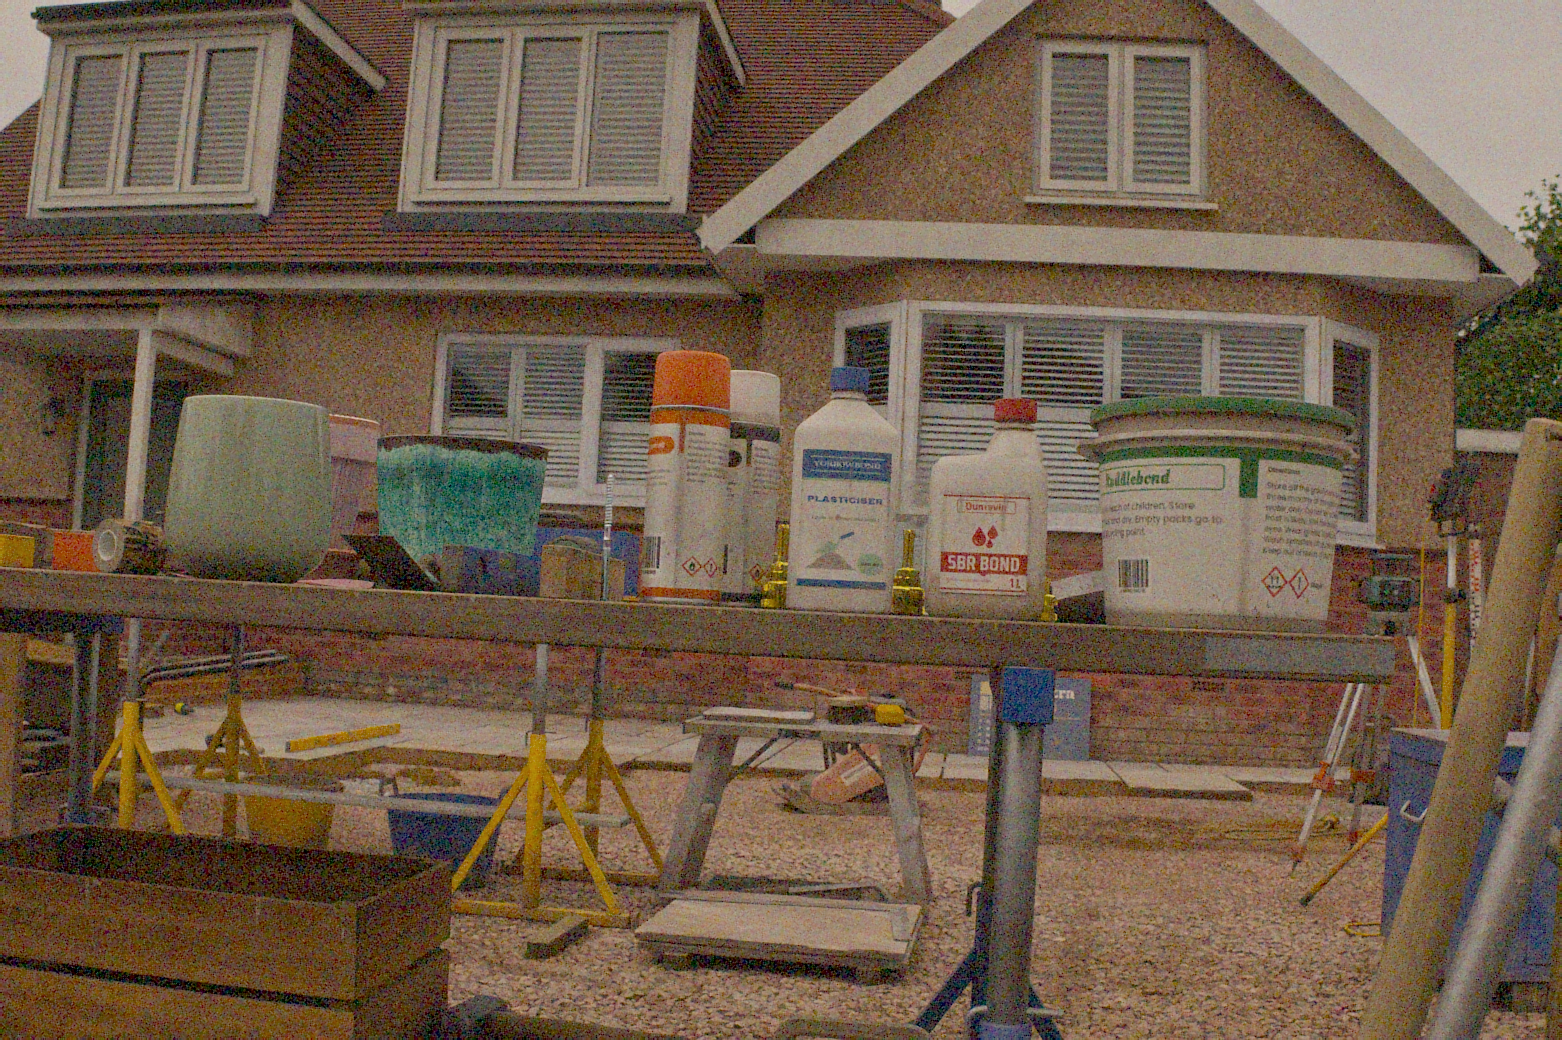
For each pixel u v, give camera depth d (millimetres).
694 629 1264
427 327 11043
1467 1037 821
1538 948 3115
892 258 9303
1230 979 3482
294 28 11845
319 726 8483
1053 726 8929
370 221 11404
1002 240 9119
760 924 3541
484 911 3844
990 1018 1226
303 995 1579
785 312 9777
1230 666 1212
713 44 12053
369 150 12460
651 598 1298
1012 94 9204
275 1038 1490
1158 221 9053
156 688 8862
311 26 11934
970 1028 1234
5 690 4017
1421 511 9235
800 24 14204
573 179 11347
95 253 11321
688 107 11263
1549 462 981
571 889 4344
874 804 6358
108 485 12192
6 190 12374
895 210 9241
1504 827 836
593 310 10905
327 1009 1490
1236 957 3717
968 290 9199
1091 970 3549
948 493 1303
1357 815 5598
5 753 4006
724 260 9583
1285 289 8978
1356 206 8919
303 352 11145
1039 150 9223
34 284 11134
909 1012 3101
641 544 10777
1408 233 8872
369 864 1819
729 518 1385
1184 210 9039
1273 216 8974
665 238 10967
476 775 7066
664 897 3813
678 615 1267
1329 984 3443
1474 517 12356
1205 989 3372
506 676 10829
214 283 10948
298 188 11964
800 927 3527
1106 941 3912
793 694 9638
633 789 6908
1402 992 970
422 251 10994
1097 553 9033
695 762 4126
